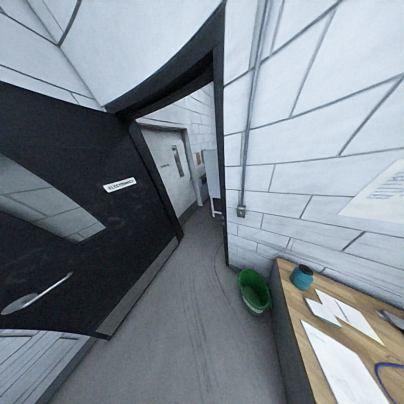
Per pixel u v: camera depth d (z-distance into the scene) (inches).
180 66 22.93
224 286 53.48
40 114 29.28
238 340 42.22
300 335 24.91
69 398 44.14
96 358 47.39
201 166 108.03
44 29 34.84
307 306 27.62
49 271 32.75
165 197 63.66
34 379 41.75
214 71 20.74
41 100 29.50
